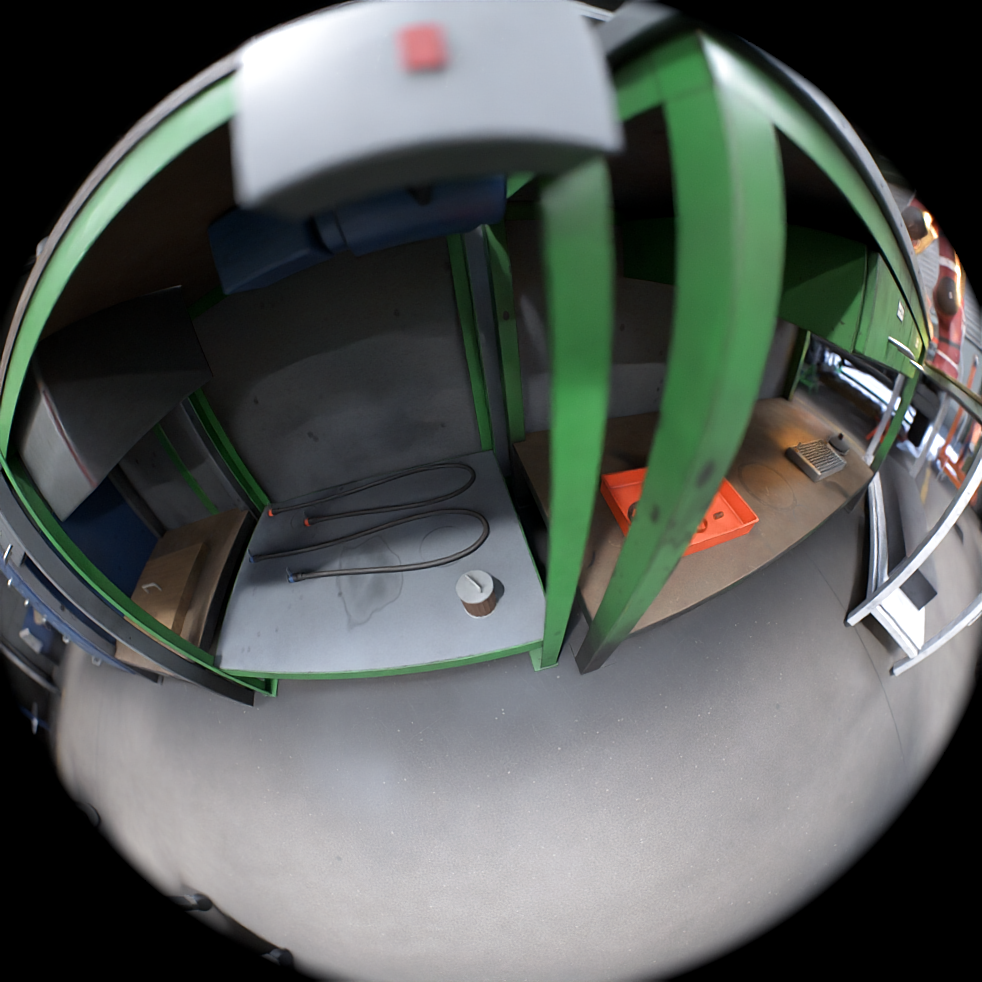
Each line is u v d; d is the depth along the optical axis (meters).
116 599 0.202
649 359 0.762
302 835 0.244
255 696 0.509
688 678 0.479
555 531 0.235
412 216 0.202
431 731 0.482
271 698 0.513
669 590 0.440
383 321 0.577
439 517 0.668
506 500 0.682
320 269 0.454
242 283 0.187
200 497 0.723
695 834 0.202
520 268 0.551
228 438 0.613
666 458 0.180
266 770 0.357
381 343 0.611
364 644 0.454
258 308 0.459
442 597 0.517
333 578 0.567
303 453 0.747
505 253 0.482
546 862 0.238
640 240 0.398
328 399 0.667
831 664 0.335
